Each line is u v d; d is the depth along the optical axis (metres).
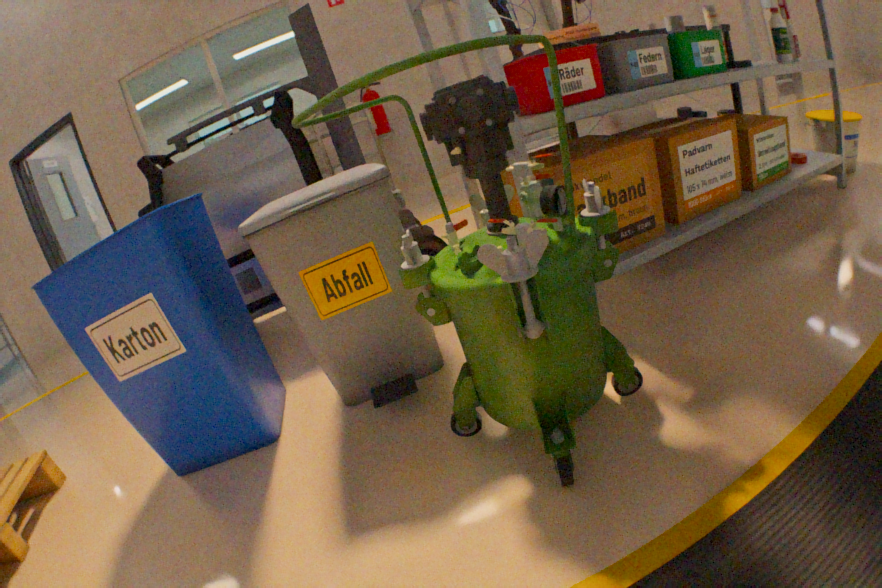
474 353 0.623
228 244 1.414
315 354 0.924
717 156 0.958
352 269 0.863
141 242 0.690
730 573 0.368
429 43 0.996
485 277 0.539
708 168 0.963
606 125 1.634
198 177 1.310
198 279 0.802
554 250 0.536
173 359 0.798
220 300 0.895
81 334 0.710
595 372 0.623
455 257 0.608
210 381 0.842
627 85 0.805
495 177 0.558
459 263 0.566
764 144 0.991
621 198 0.909
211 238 0.952
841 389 0.508
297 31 1.278
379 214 0.834
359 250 0.851
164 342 0.778
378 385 0.993
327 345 0.915
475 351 0.617
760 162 1.007
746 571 0.359
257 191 1.380
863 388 0.475
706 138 0.929
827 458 0.422
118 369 0.765
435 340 1.002
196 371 0.824
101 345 0.733
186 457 0.898
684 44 0.799
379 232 0.849
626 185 0.900
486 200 0.576
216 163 1.316
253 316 1.517
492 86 0.502
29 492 0.948
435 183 0.676
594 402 0.638
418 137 0.652
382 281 0.892
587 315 0.580
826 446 0.439
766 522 0.400
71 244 3.413
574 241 0.527
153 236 0.695
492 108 0.507
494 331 0.568
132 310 0.731
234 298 0.996
